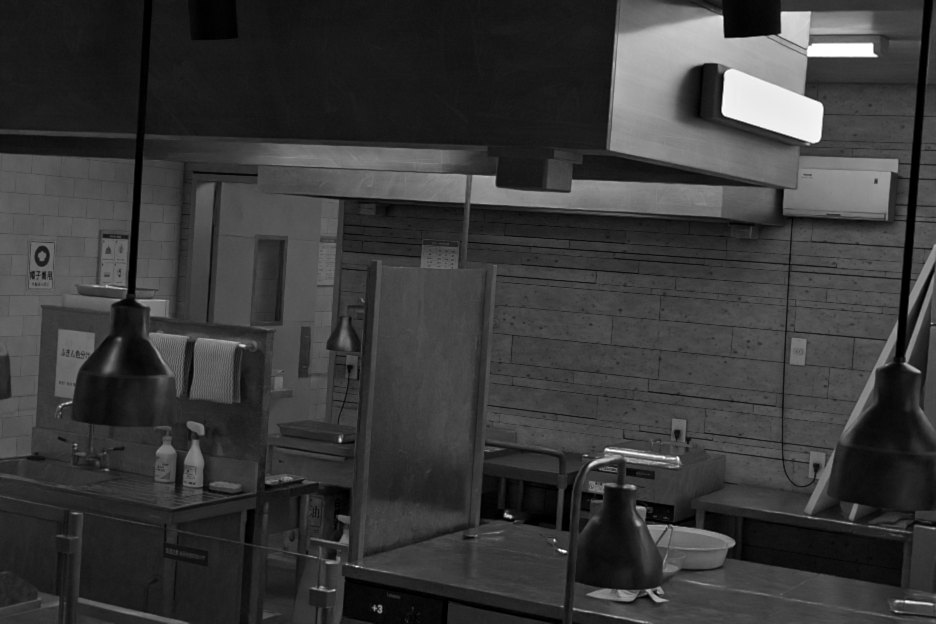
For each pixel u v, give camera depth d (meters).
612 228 7.272
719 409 7.019
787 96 3.007
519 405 7.521
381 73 2.626
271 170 7.189
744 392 6.962
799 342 6.829
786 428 6.869
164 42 2.857
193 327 6.001
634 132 2.515
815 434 6.805
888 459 2.269
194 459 5.889
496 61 2.518
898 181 6.622
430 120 2.579
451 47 2.559
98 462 6.219
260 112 2.750
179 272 8.547
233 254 8.788
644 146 2.557
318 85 2.689
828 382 6.777
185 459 5.917
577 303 7.363
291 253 9.272
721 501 6.429
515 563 4.907
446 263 7.706
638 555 2.705
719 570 5.014
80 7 2.957
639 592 4.486
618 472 2.762
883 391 2.323
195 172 8.495
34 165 7.537
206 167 8.452
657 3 2.555
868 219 6.569
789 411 6.859
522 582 4.639
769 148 3.128
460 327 5.335
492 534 5.366
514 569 4.816
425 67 2.583
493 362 7.588
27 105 3.026
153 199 8.324
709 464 6.748
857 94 6.704
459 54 2.551
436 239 7.741
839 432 6.753
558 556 5.064
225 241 8.716
